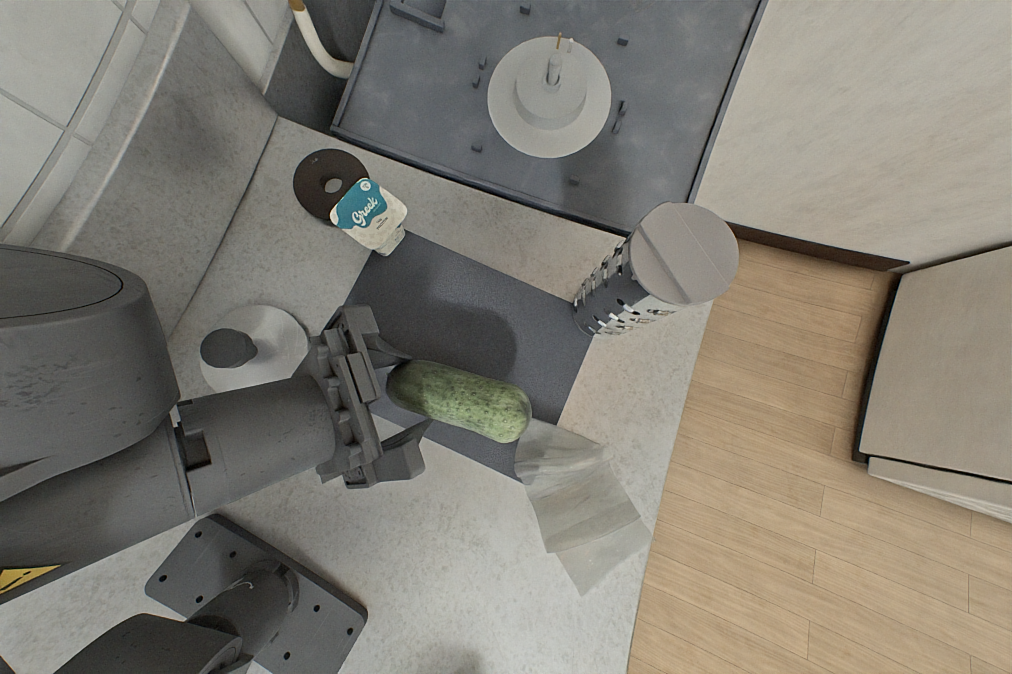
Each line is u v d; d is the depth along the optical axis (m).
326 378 0.172
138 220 0.308
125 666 0.211
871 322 1.253
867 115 0.834
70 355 0.098
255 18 0.372
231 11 0.351
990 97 0.779
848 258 1.252
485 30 0.423
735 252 0.224
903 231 1.106
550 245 0.383
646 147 0.404
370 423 0.177
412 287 0.372
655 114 0.409
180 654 0.218
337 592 0.327
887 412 1.127
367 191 0.332
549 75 0.382
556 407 0.355
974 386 0.998
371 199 0.331
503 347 0.363
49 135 0.270
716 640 1.108
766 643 1.110
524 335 0.365
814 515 1.162
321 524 0.339
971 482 0.950
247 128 0.370
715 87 0.414
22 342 0.091
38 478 0.107
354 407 0.167
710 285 0.215
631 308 0.252
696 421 1.199
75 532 0.124
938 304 1.126
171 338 0.364
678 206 0.228
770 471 1.178
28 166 0.266
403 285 0.372
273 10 0.387
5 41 0.250
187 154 0.327
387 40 0.420
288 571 0.321
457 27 0.423
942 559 1.152
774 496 1.167
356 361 0.177
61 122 0.273
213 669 0.230
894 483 1.179
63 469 0.110
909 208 1.029
